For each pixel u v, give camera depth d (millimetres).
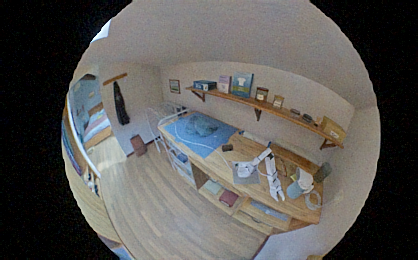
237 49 537
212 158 739
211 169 662
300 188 425
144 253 359
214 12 215
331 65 209
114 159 1469
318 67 308
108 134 1958
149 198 1103
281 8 95
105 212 482
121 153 1647
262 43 380
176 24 303
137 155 1633
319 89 475
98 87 1831
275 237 633
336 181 355
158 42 510
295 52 320
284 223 613
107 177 1084
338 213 156
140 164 1546
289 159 733
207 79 1043
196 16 246
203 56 800
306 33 152
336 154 487
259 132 967
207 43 532
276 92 706
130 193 1059
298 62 391
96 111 2131
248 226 947
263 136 958
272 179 450
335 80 279
